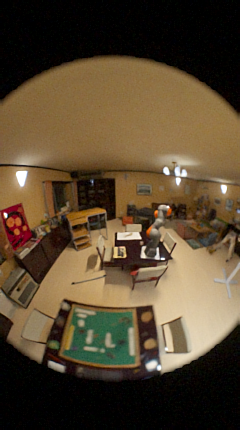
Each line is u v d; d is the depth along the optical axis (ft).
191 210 12.874
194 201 13.446
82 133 2.583
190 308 2.068
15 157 2.201
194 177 10.146
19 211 3.904
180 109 0.758
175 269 5.052
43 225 5.947
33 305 2.209
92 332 1.163
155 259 4.138
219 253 4.733
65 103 0.789
